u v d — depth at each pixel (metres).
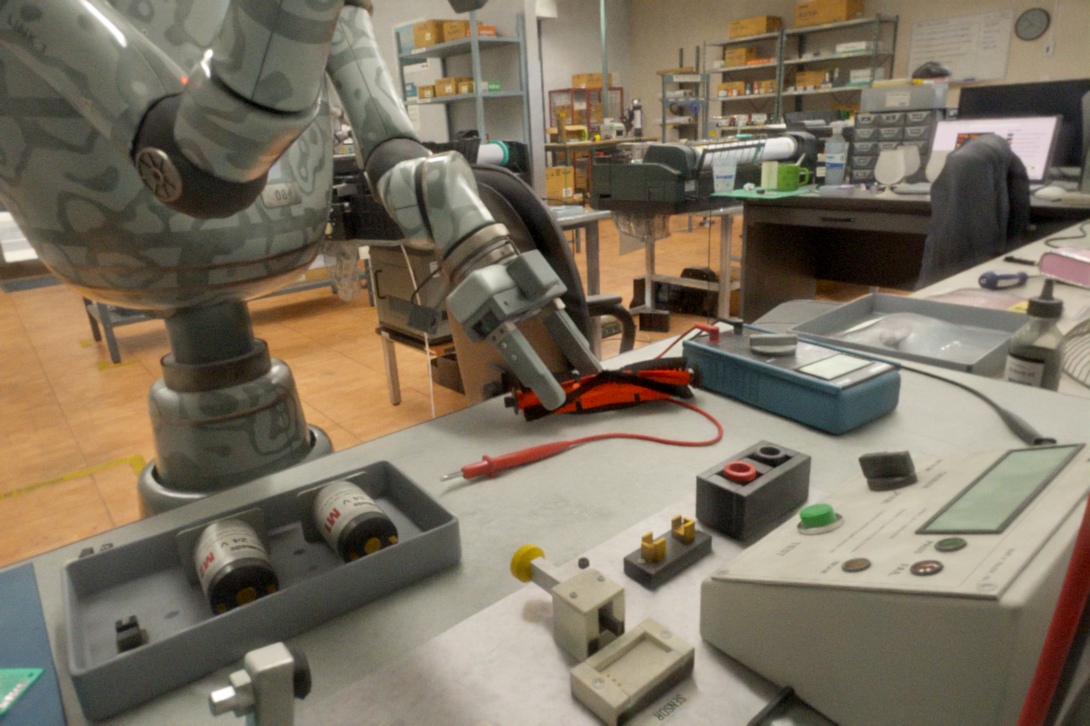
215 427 0.814
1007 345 0.803
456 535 0.413
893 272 2.944
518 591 0.377
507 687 0.313
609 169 3.219
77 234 0.662
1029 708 0.129
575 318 0.922
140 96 0.492
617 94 10.298
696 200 3.104
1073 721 0.290
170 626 0.375
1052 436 0.534
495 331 0.583
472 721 0.296
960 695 0.238
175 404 0.808
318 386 3.099
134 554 0.411
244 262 0.729
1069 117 2.328
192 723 0.316
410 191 0.601
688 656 0.311
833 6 7.448
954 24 6.995
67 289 5.665
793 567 0.297
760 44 8.659
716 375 0.644
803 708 0.292
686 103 6.695
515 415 0.632
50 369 3.577
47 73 0.494
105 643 0.365
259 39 0.418
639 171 3.095
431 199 0.596
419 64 6.113
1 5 0.478
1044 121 2.299
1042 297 0.670
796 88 8.066
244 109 0.445
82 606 0.395
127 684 0.321
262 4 0.405
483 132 4.942
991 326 0.927
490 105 5.490
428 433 0.606
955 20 6.980
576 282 0.900
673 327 3.655
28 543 1.981
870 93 2.691
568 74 9.644
